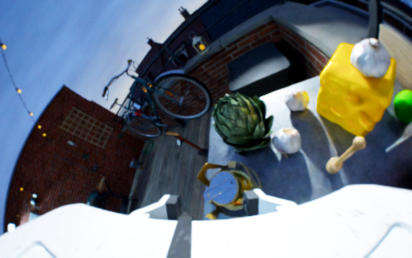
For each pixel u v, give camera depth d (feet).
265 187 0.618
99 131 7.717
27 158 3.023
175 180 5.463
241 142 0.628
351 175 0.336
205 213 0.779
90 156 6.771
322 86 0.408
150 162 8.154
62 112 5.510
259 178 0.666
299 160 0.556
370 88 0.200
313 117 0.585
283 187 0.552
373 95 0.193
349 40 0.684
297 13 1.511
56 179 4.433
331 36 0.883
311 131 0.567
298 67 2.506
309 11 1.300
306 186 0.475
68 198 4.727
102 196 5.267
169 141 7.602
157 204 0.250
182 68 4.541
